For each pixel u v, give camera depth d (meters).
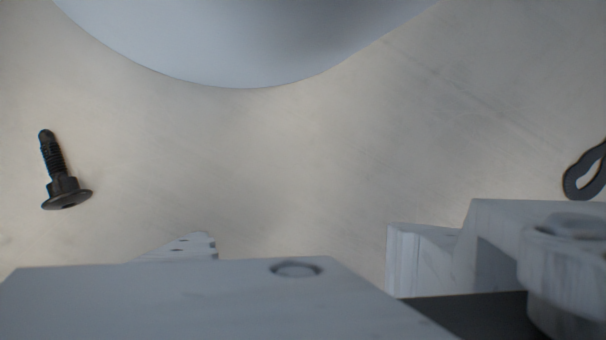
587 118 0.225
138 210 0.172
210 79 0.166
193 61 0.144
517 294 0.051
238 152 0.182
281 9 0.092
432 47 0.203
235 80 0.165
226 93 0.181
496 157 0.212
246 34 0.110
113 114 0.170
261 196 0.184
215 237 0.180
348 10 0.094
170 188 0.175
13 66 0.162
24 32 0.163
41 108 0.164
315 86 0.190
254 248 0.184
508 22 0.213
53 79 0.165
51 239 0.165
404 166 0.200
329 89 0.191
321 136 0.191
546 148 0.219
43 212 0.164
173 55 0.142
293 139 0.187
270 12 0.094
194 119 0.178
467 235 0.065
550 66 0.219
